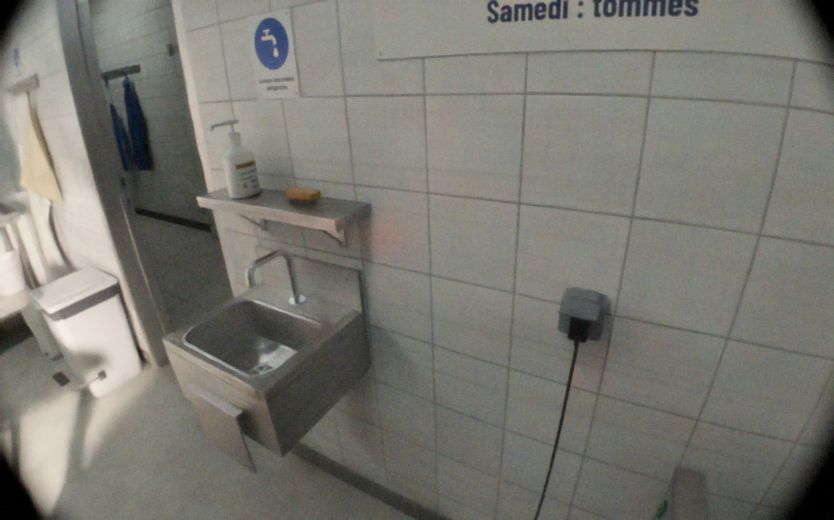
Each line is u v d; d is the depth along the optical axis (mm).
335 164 963
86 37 1567
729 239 611
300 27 869
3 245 2606
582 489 954
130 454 1614
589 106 649
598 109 644
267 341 1195
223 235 1315
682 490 677
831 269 541
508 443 1019
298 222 910
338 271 1075
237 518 1368
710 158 586
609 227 704
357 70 839
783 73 495
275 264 1203
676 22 540
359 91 856
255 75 981
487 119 742
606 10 580
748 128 545
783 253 575
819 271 553
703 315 673
